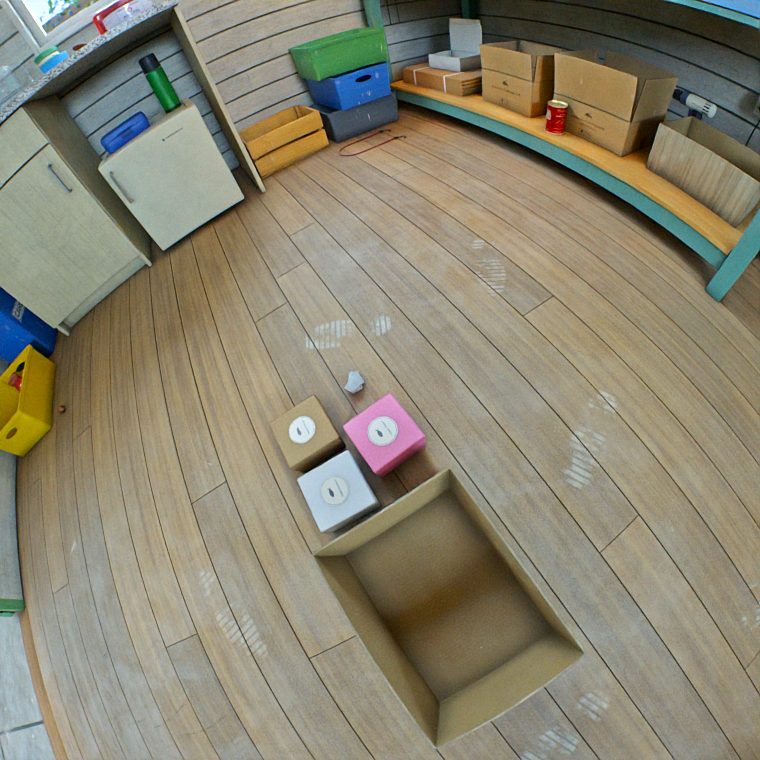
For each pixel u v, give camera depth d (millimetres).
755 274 742
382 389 779
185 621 595
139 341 1031
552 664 378
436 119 1431
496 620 523
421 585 576
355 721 469
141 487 767
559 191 1020
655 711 366
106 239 1027
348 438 739
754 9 199
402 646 528
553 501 607
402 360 805
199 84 1095
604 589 510
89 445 868
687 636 420
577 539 564
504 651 493
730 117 679
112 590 643
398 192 1133
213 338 954
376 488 680
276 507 693
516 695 354
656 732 342
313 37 1166
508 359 760
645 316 748
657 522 540
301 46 1139
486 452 675
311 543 648
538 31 1087
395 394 768
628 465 604
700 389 636
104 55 671
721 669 361
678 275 788
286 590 609
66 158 732
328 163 1347
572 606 510
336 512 603
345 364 826
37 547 727
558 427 670
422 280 909
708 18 476
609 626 475
